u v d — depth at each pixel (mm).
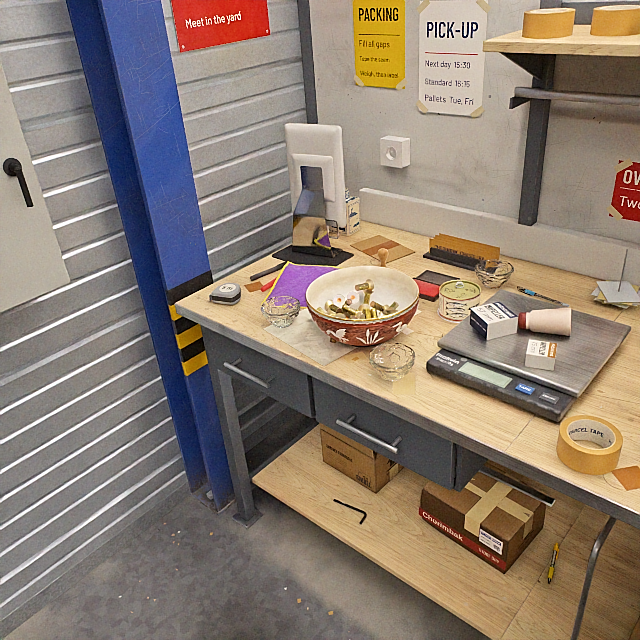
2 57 1392
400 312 1352
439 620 1807
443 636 1765
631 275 1597
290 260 1895
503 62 1635
